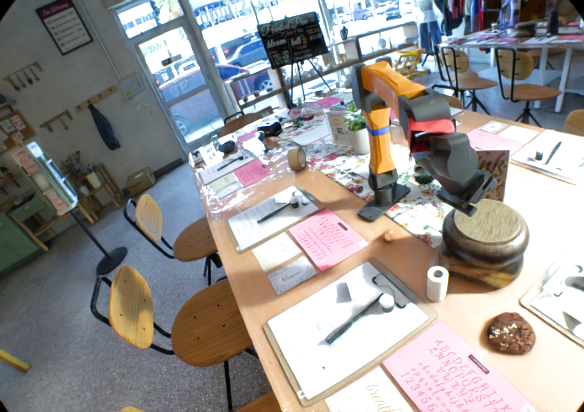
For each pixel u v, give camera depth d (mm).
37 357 1842
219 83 4210
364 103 638
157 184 4127
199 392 1319
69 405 1411
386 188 850
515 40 2247
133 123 3928
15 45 2804
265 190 1227
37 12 2748
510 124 1048
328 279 734
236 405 1216
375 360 519
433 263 661
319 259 799
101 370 1585
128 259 2634
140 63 3623
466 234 538
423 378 458
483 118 1160
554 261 529
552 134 888
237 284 822
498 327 462
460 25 4339
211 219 1175
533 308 470
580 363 369
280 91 4216
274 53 3148
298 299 712
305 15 3088
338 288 693
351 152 1262
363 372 509
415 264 678
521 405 360
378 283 666
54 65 3095
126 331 795
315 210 987
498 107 2798
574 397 338
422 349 504
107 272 2555
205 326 1092
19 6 2642
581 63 3154
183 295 1976
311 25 3150
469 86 2229
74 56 3158
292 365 563
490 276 531
